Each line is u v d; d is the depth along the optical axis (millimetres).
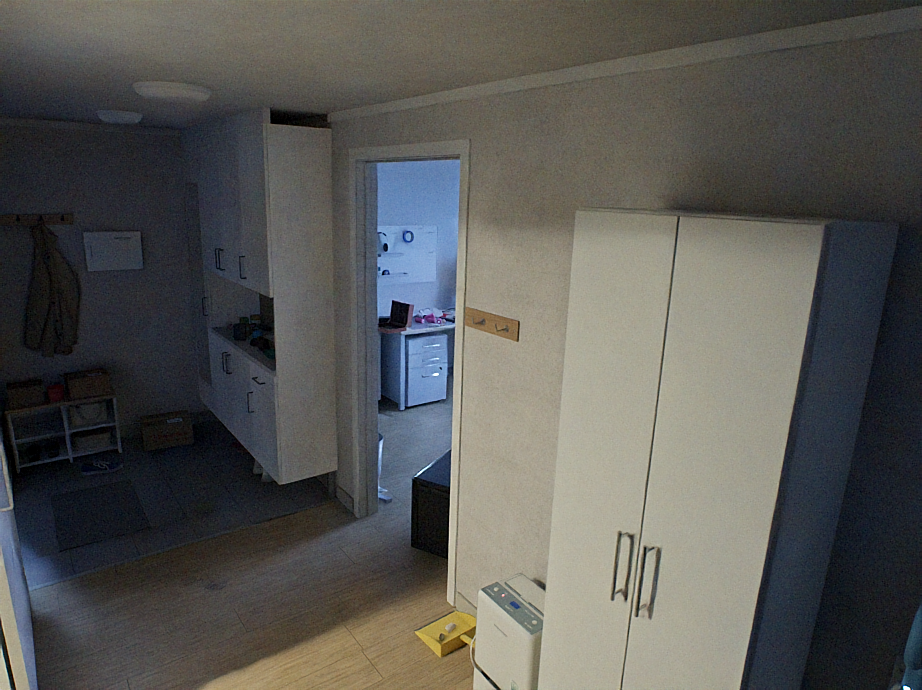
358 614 2756
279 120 3620
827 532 1364
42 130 3875
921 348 1231
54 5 1335
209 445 4495
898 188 1229
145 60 1932
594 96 1823
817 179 1352
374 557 3193
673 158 1638
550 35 1500
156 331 4573
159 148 4315
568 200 1960
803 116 1358
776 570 1218
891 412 1291
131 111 3322
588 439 1536
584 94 1853
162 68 2063
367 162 3073
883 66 1221
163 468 4103
